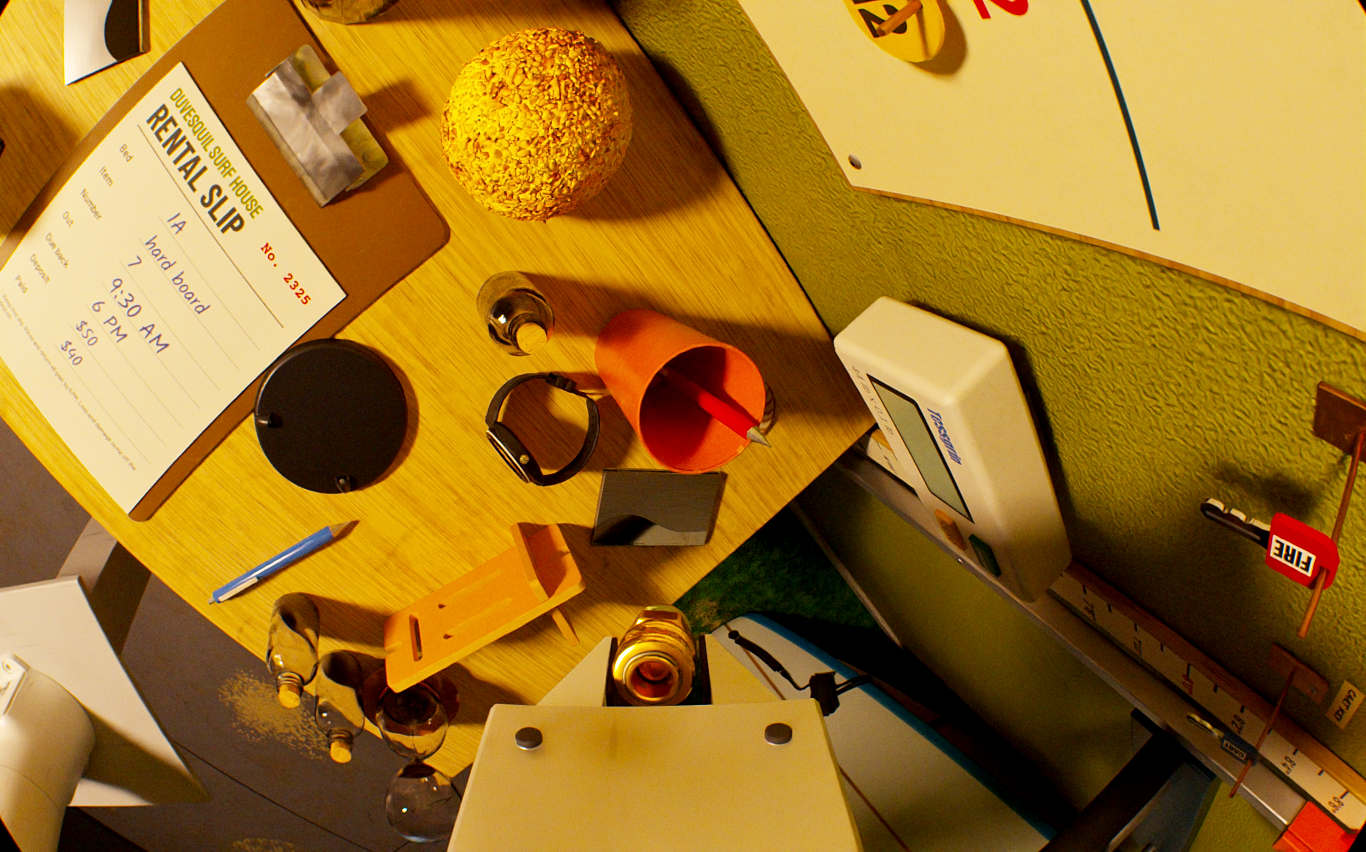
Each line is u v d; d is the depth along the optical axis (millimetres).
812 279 506
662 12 360
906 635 1784
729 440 427
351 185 372
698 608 1804
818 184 380
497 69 326
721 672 204
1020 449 311
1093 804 382
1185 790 403
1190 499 257
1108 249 193
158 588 1228
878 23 185
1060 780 1197
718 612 1834
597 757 136
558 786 127
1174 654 336
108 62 276
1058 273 249
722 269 501
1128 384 253
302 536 450
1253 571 234
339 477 443
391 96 373
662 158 455
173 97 309
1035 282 268
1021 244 258
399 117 381
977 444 296
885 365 321
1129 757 613
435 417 460
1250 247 134
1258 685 274
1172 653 338
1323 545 119
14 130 259
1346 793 195
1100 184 175
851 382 581
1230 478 220
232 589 430
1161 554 311
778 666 1672
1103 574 400
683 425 458
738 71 349
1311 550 124
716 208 482
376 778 1632
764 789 126
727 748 139
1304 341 145
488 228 429
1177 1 104
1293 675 227
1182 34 110
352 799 1629
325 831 1637
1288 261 123
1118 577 380
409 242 410
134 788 559
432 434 464
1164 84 126
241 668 1374
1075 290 246
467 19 372
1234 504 226
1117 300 225
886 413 361
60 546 1088
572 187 366
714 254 494
